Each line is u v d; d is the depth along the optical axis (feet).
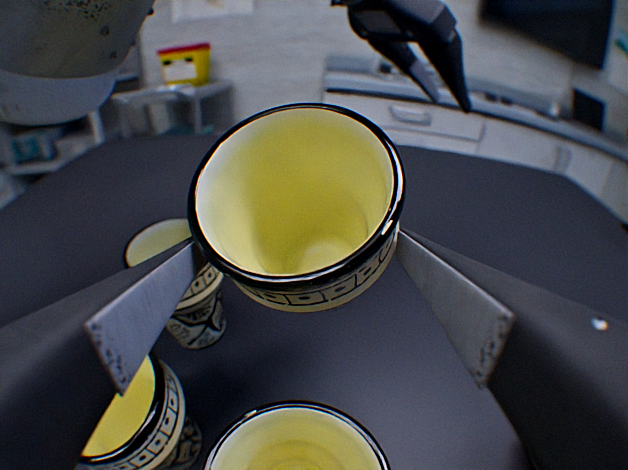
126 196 1.624
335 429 0.370
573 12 2.500
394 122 2.973
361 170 0.392
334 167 0.432
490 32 3.345
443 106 2.783
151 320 0.200
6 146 3.912
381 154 0.317
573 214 1.735
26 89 0.226
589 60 2.916
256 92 4.440
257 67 4.174
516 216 1.616
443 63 0.615
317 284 0.249
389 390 0.718
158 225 0.731
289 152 0.425
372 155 0.342
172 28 3.730
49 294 0.891
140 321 0.184
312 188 0.495
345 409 0.673
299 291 0.267
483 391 0.684
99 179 1.863
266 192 0.459
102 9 0.221
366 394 0.710
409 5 0.493
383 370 0.775
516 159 3.017
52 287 0.926
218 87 3.637
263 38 3.869
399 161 0.289
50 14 0.173
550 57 3.309
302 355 0.818
